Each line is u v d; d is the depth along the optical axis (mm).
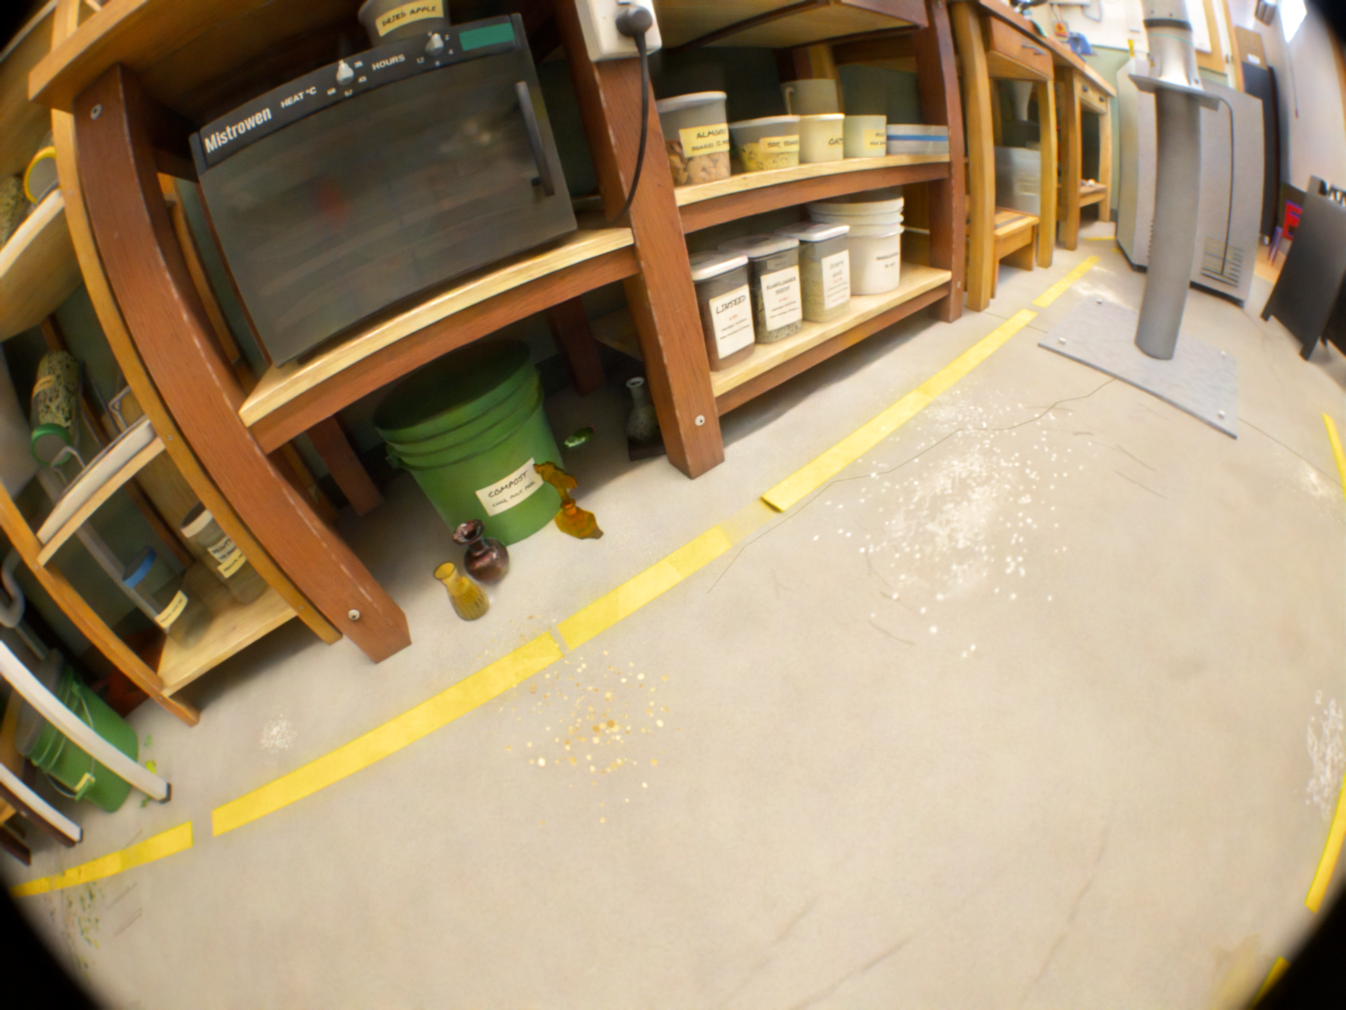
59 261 234
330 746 470
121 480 336
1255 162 543
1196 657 311
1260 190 589
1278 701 196
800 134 648
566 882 335
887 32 670
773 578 590
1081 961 143
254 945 210
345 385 433
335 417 791
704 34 692
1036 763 322
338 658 594
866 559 579
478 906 313
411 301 507
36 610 398
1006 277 1278
